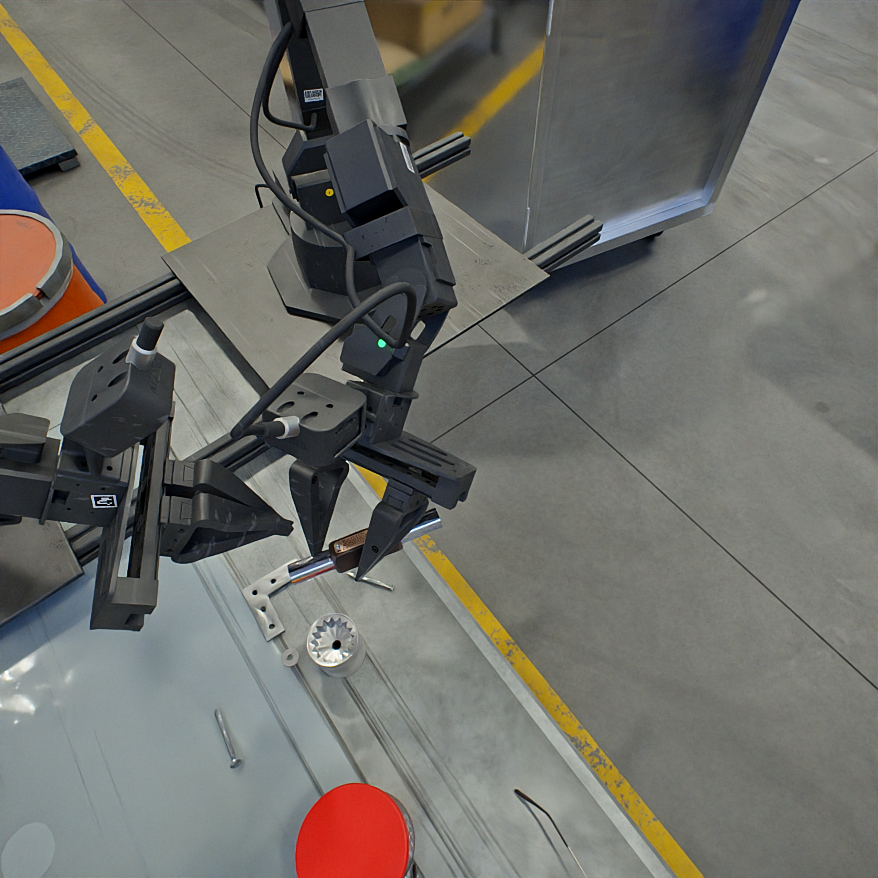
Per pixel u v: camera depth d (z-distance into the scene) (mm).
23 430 323
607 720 1324
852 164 2416
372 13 1202
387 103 384
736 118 1742
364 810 403
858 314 1967
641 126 1630
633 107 1566
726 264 2116
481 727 515
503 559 1536
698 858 1183
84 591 592
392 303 375
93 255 2242
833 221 2227
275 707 529
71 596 590
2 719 530
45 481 319
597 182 1722
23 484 315
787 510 1589
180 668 549
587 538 1562
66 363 759
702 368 1861
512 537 1569
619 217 1883
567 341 1939
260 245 819
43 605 586
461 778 495
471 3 1197
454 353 1924
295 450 320
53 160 2491
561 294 2057
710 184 1924
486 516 1605
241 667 548
